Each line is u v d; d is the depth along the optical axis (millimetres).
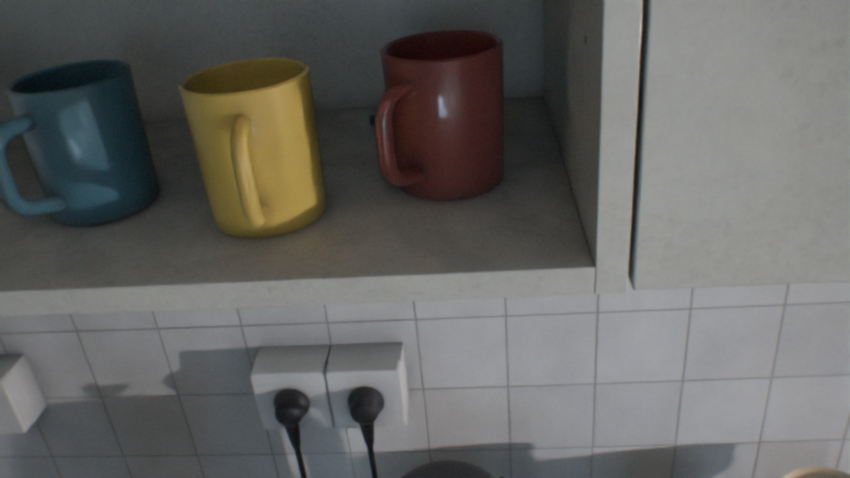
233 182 439
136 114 496
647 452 889
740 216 379
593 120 379
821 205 373
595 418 868
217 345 847
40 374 884
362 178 530
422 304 804
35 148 472
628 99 353
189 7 641
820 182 367
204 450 928
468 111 454
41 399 898
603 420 868
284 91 423
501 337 819
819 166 363
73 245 474
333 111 672
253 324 829
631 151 365
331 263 425
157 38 656
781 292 772
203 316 828
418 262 418
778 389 833
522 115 620
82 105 459
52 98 451
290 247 447
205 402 889
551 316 802
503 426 881
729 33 335
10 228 506
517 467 912
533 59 647
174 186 547
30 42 664
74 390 893
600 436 880
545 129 587
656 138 361
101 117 468
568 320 803
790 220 378
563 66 500
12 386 843
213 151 432
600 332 809
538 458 903
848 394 831
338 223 470
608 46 341
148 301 425
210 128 424
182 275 427
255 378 802
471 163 471
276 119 426
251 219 411
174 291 420
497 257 415
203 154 440
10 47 667
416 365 844
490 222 454
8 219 519
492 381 849
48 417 917
